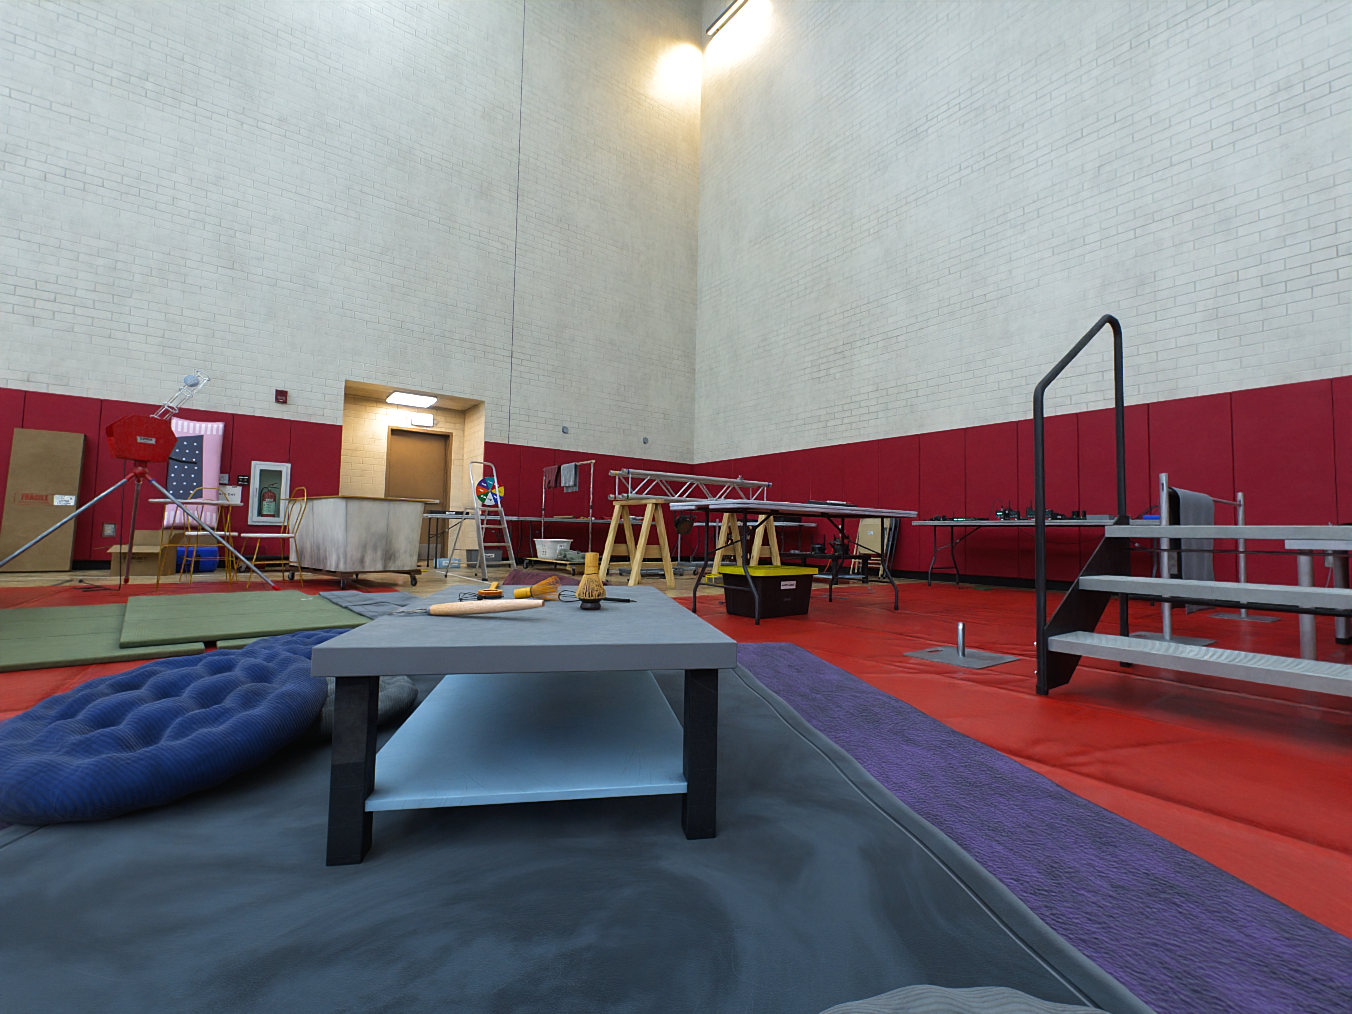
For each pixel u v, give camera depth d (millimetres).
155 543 6232
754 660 2451
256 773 1201
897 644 2961
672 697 1820
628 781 992
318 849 927
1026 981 667
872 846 957
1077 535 6301
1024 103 7020
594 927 754
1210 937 776
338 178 8220
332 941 718
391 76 8675
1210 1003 666
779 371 10037
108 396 6756
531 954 703
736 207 11153
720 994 648
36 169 6472
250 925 744
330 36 8218
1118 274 6171
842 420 8928
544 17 10179
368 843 922
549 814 1052
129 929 731
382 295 8507
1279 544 5076
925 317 7913
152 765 994
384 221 8555
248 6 7666
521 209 9815
